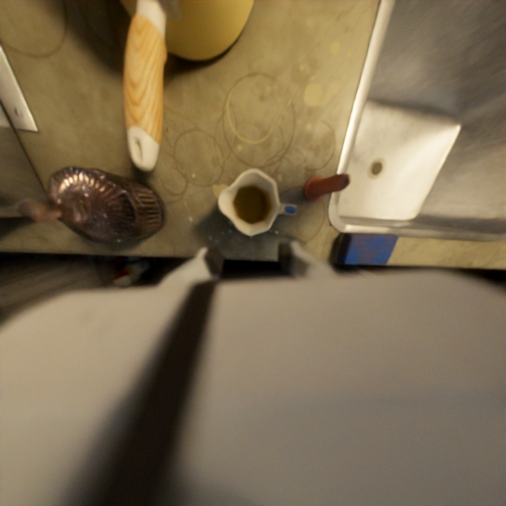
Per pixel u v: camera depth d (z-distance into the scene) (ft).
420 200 1.574
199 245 0.921
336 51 0.615
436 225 1.389
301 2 0.555
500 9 0.663
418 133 1.316
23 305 2.082
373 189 1.489
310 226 0.925
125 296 0.192
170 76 0.609
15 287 2.003
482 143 1.197
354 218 1.476
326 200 0.866
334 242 0.984
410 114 1.254
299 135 0.725
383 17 0.580
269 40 0.588
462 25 0.723
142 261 3.344
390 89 1.092
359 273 1.819
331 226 0.935
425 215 1.550
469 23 0.715
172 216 0.838
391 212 1.605
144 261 3.394
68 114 0.632
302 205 0.867
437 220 1.440
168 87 0.621
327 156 0.772
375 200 1.537
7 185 0.619
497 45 0.792
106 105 0.630
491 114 1.153
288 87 0.650
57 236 0.835
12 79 0.573
